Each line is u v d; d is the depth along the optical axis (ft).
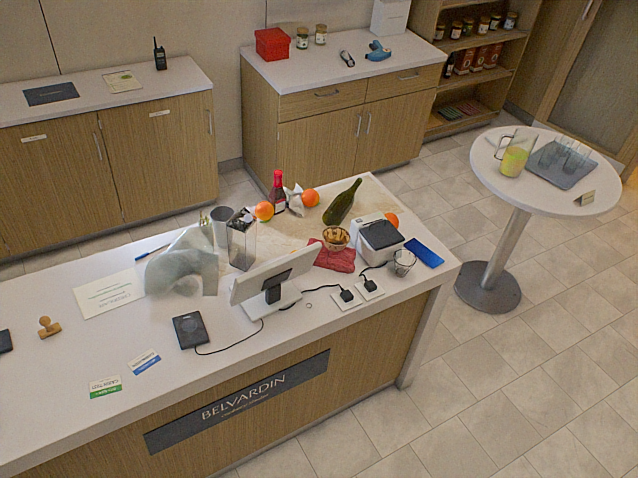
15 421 4.493
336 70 9.842
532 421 8.219
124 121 8.698
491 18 12.772
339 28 11.149
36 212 8.956
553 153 8.382
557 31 13.274
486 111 14.566
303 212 6.741
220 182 11.841
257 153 11.138
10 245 9.114
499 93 14.195
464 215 11.769
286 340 5.344
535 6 12.458
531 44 14.044
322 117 10.172
